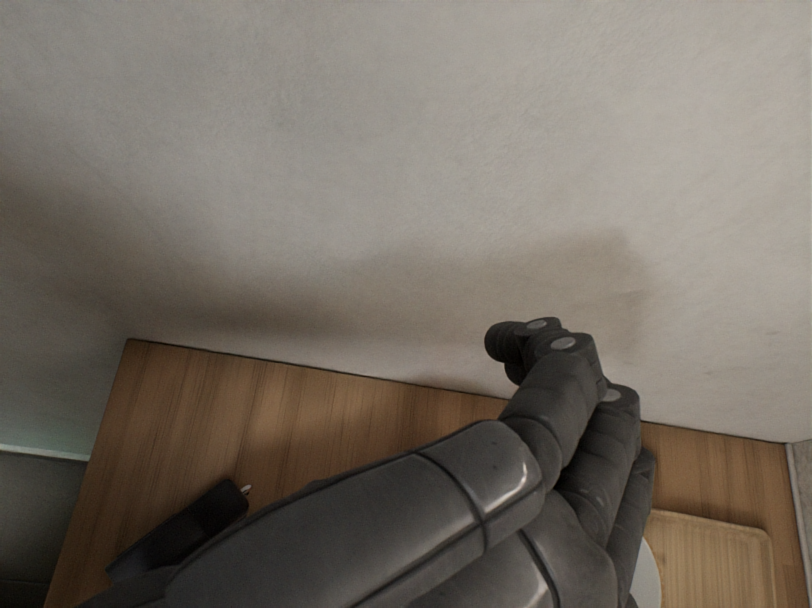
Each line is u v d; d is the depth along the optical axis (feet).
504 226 0.934
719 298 1.080
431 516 0.313
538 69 0.646
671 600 1.642
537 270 1.052
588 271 1.037
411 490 0.319
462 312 1.247
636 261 0.991
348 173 0.849
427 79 0.674
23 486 3.976
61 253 1.179
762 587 1.696
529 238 0.959
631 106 0.681
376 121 0.745
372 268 1.107
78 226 1.071
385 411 1.676
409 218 0.940
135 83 0.726
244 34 0.642
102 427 1.501
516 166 0.798
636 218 0.880
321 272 1.142
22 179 0.947
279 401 1.622
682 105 0.672
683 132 0.710
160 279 1.246
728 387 1.506
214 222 1.011
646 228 0.901
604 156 0.763
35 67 0.718
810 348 1.240
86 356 1.818
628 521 0.466
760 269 0.975
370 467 0.337
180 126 0.791
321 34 0.632
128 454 1.491
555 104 0.690
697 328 1.205
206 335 1.536
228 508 1.333
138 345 1.595
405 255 1.050
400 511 0.311
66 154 0.874
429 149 0.784
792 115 0.670
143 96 0.746
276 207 0.949
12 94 0.766
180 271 1.200
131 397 1.543
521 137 0.746
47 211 1.032
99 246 1.135
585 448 0.438
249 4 0.607
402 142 0.777
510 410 0.386
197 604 0.278
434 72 0.664
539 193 0.847
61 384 2.179
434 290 1.165
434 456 0.338
